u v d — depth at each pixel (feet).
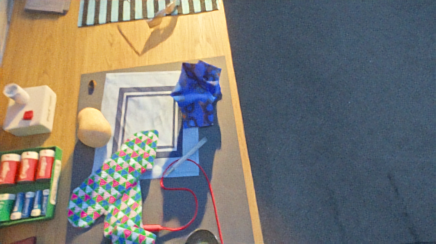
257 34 6.333
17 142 2.110
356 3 6.735
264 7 6.663
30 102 2.081
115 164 1.998
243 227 1.863
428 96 5.695
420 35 6.329
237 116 2.207
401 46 6.212
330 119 5.477
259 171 5.046
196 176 2.000
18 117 2.031
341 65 5.996
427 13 6.577
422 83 5.821
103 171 1.985
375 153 5.198
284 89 5.750
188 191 1.957
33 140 2.117
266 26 6.428
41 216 1.883
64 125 2.168
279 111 5.543
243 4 6.699
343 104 5.613
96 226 1.862
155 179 1.990
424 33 6.349
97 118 1.969
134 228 1.765
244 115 5.504
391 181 4.987
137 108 2.215
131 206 1.884
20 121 2.018
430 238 4.628
